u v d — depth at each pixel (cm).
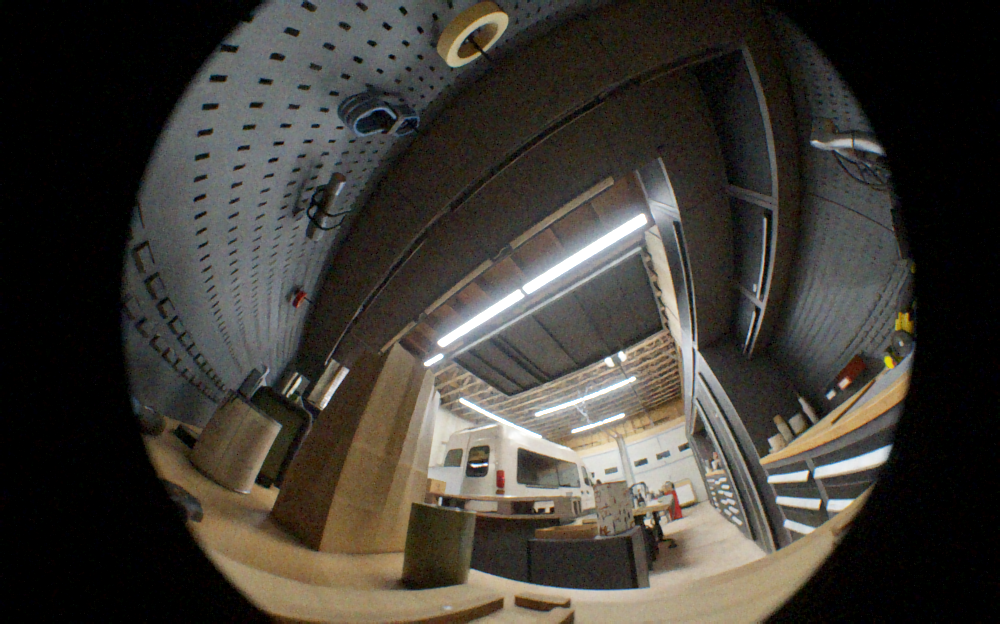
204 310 11.7
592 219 161.4
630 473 605.6
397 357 33.5
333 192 24.4
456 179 47.6
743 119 33.8
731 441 110.9
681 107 49.5
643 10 16.2
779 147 28.4
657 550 146.2
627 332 212.8
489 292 195.2
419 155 43.1
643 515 168.1
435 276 103.4
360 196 42.9
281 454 21.7
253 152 8.8
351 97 13.0
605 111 56.3
